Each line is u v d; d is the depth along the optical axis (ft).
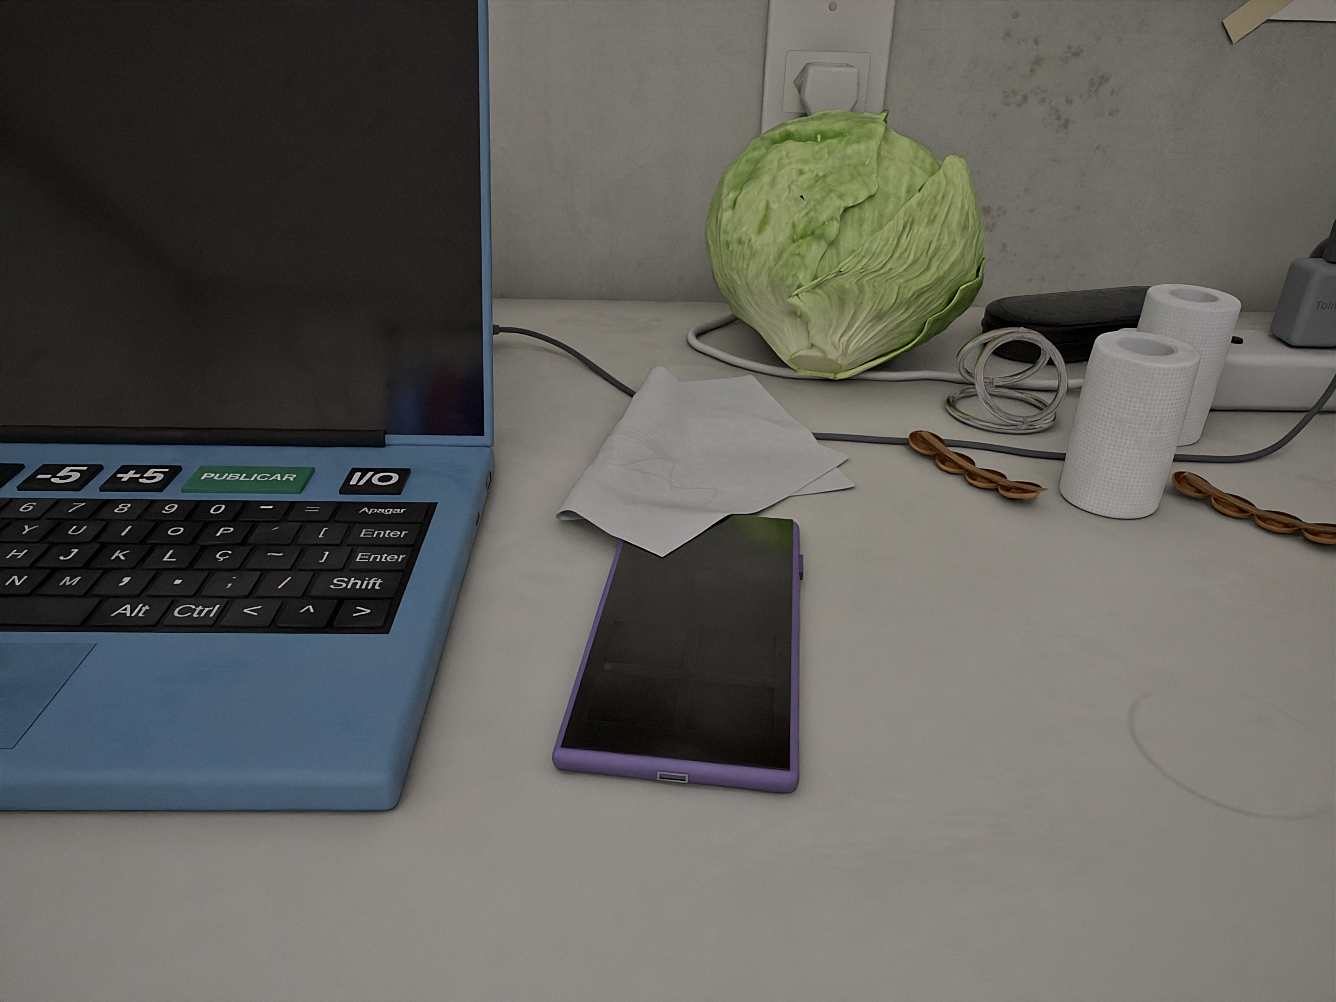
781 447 1.671
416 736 1.020
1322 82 2.236
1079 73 2.215
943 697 1.119
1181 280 2.442
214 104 1.443
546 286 2.411
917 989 0.798
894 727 1.072
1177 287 1.716
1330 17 2.166
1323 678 1.167
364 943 0.822
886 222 1.741
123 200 1.462
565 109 2.224
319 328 1.502
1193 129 2.277
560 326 2.210
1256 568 1.380
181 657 1.068
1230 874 0.909
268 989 0.784
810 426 1.766
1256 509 1.499
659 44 2.167
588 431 1.723
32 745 0.945
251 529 1.305
